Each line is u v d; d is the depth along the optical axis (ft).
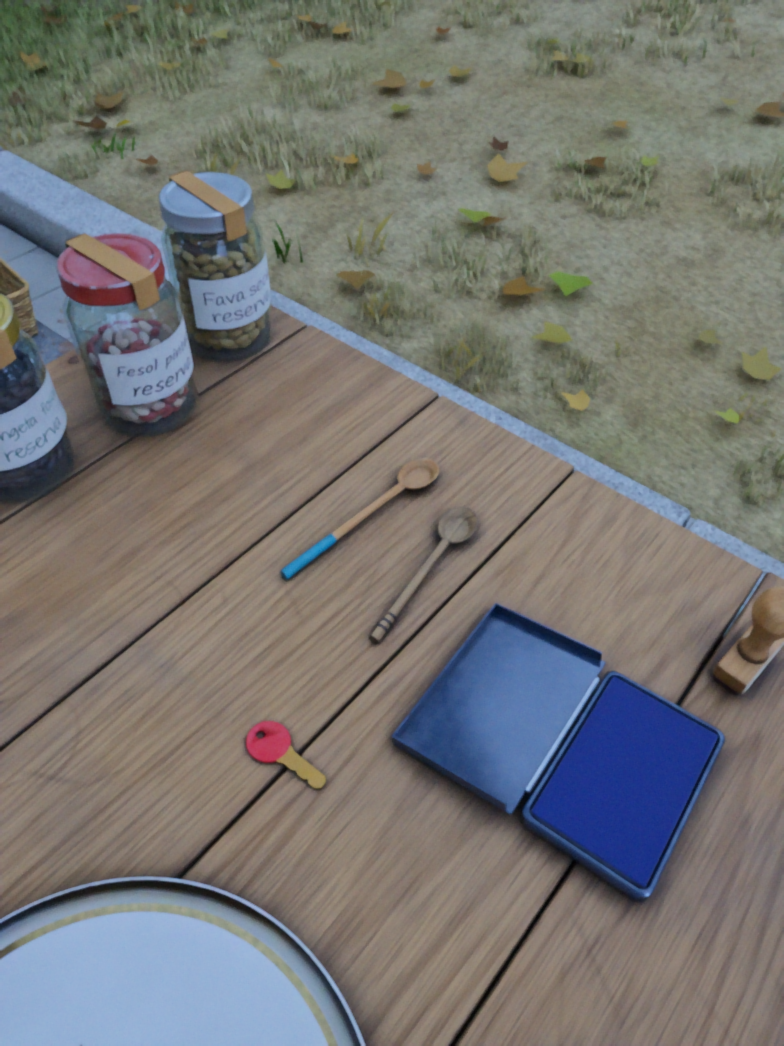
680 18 8.279
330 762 1.402
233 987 1.150
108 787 1.364
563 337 5.479
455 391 5.276
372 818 1.339
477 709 1.458
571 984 1.184
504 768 1.371
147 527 1.745
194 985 1.151
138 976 1.157
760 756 1.427
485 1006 1.163
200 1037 1.110
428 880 1.276
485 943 1.218
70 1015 1.123
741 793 1.381
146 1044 1.103
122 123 7.506
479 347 5.462
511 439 1.955
